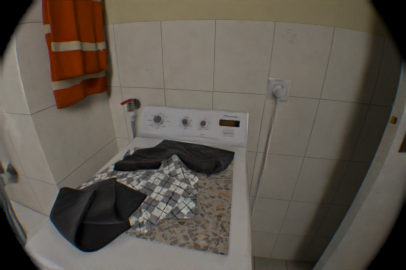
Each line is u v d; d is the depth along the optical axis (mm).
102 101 774
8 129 514
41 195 623
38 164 547
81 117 665
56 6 423
